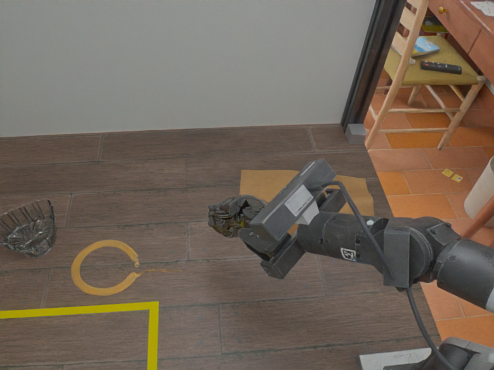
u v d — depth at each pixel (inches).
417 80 63.54
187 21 30.22
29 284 28.77
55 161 36.39
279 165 36.83
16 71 32.34
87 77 33.55
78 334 26.63
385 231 15.28
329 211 20.85
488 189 61.78
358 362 25.79
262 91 36.51
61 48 31.06
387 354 25.71
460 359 19.90
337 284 29.54
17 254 30.27
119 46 31.44
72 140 38.14
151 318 27.51
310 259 30.80
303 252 19.77
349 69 35.22
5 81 33.02
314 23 31.23
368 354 25.73
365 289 29.33
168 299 28.44
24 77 32.90
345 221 17.87
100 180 35.12
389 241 15.11
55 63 32.12
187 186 34.97
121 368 25.35
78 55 31.73
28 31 29.56
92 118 37.35
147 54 32.29
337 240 17.71
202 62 33.40
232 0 29.13
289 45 32.73
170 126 39.10
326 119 40.10
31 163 36.16
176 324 27.31
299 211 18.25
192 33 31.10
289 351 26.38
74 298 28.23
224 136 39.02
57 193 34.08
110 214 32.88
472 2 56.96
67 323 27.07
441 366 19.85
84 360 25.57
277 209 17.65
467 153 77.99
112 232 31.80
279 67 34.47
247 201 22.16
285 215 17.83
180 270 29.85
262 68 34.42
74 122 37.54
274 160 37.20
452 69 64.51
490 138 81.03
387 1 28.48
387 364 25.30
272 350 26.39
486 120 84.62
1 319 27.04
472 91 66.22
